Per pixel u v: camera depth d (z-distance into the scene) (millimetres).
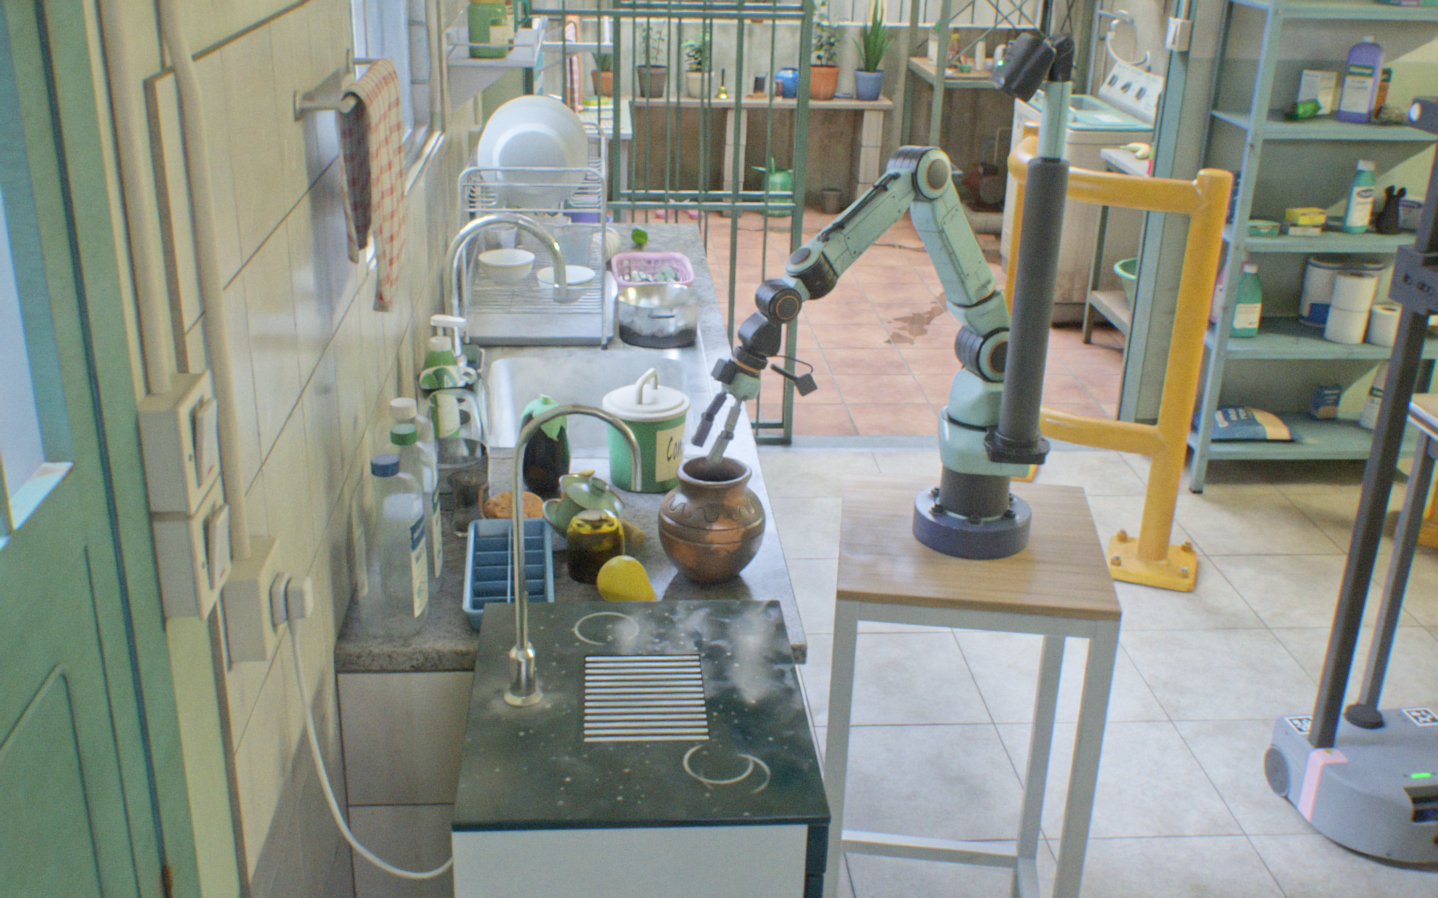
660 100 7220
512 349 2847
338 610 1807
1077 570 2022
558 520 2032
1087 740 1993
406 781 1855
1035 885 2464
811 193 7749
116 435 997
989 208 7373
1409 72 4244
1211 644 3507
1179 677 3362
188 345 1154
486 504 2130
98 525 977
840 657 1990
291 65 1541
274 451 1455
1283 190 4356
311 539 1641
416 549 1780
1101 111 5861
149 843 1085
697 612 1720
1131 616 3628
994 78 1767
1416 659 3464
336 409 1798
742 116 7273
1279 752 2923
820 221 7460
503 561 1979
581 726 1491
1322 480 4460
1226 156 4305
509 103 2824
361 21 2230
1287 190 4357
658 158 7625
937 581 1981
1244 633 3561
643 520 2142
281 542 1487
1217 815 2877
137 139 1008
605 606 1729
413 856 1900
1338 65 4223
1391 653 3487
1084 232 5658
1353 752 2813
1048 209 1808
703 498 1909
